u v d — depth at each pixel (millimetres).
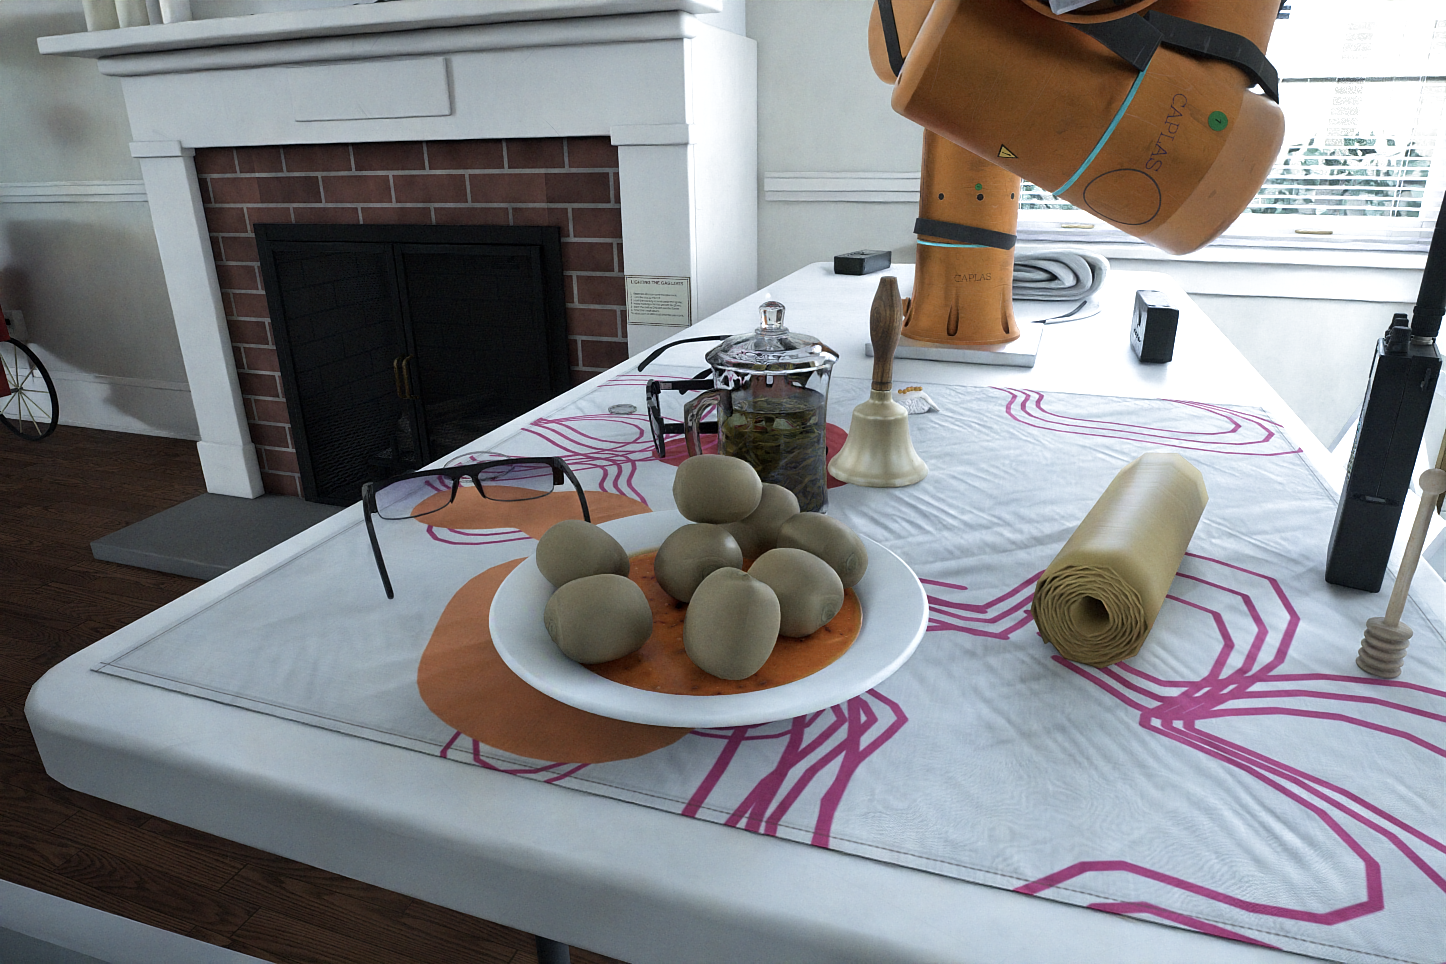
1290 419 859
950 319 1120
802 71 2152
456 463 772
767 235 2319
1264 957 293
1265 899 314
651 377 1042
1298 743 396
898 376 1035
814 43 2122
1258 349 2033
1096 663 457
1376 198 1864
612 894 332
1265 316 2005
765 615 395
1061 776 379
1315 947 295
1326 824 348
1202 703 426
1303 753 390
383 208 2138
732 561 463
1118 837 345
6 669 1813
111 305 3191
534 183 1987
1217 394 946
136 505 2665
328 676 460
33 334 3386
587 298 2042
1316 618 500
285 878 1283
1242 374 1026
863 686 387
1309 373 2015
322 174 2162
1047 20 472
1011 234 1095
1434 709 417
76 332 3301
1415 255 1850
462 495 698
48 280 3257
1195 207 493
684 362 1116
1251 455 760
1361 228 1891
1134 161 487
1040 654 470
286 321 2330
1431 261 494
